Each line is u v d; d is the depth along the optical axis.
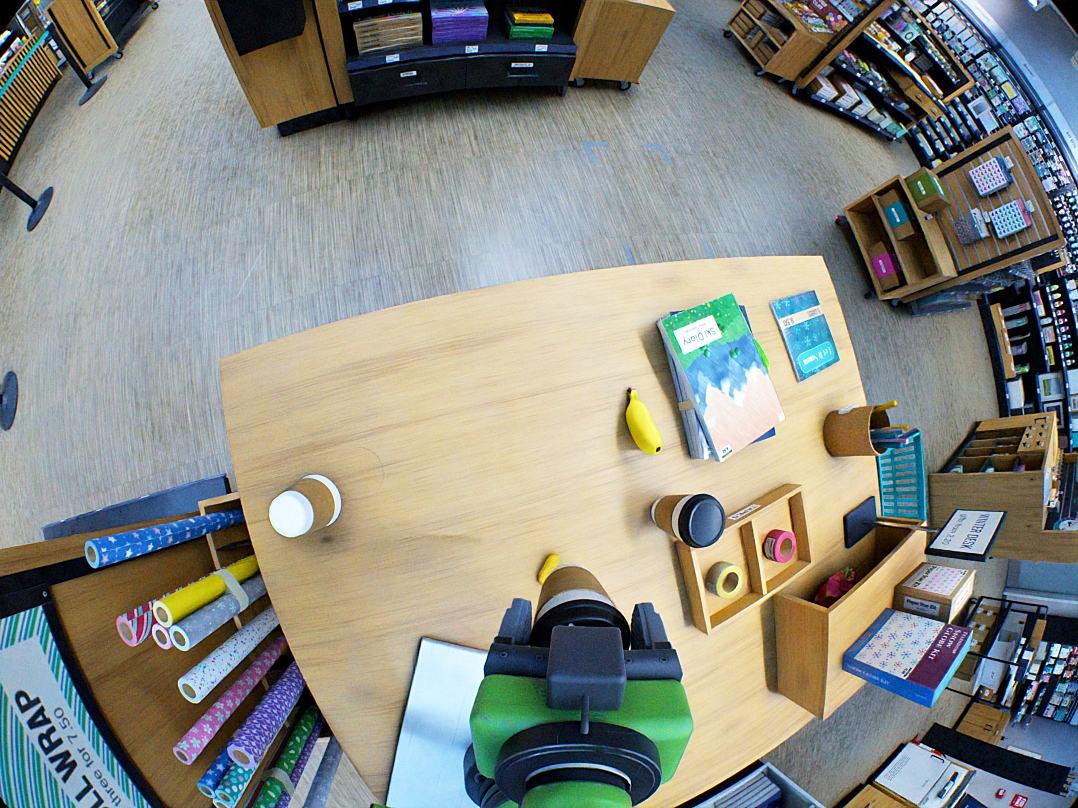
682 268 0.567
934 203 1.102
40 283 0.790
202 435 1.026
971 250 1.106
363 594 0.432
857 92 1.717
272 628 0.561
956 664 0.258
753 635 0.536
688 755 0.494
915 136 2.308
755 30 1.608
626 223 1.411
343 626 0.421
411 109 1.284
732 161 1.599
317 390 0.445
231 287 1.087
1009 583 2.297
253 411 0.424
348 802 0.953
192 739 0.302
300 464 0.432
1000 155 0.665
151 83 0.972
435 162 1.281
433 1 0.853
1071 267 1.059
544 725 0.120
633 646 0.212
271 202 1.138
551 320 0.514
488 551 0.469
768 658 0.540
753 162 1.637
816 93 1.738
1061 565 1.426
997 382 2.320
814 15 1.228
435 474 0.466
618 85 1.469
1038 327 1.766
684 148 1.536
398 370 0.469
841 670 0.426
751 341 0.525
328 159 1.197
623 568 0.502
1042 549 0.818
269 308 1.115
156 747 0.265
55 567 0.231
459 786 0.408
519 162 1.349
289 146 1.165
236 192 1.106
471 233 1.281
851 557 0.600
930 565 0.462
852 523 0.591
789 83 1.925
